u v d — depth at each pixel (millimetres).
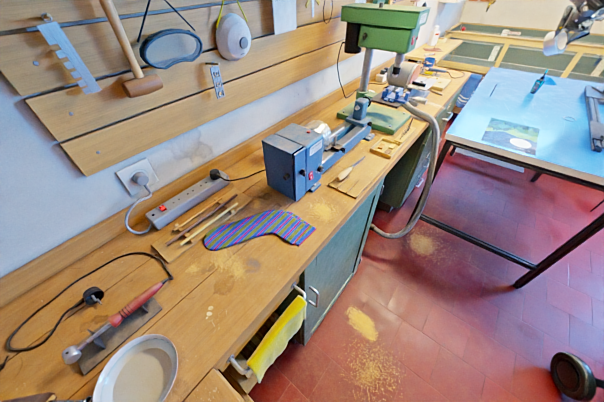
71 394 444
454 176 2194
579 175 976
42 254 596
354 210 799
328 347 1240
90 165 577
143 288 587
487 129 1211
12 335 514
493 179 2153
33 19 420
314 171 780
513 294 1416
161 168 740
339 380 1142
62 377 463
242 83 812
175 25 589
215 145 860
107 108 555
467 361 1185
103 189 639
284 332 627
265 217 734
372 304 1391
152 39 530
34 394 445
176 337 508
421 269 1542
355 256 1240
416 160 1509
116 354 466
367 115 1161
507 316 1330
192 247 670
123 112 583
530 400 1076
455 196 2009
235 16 665
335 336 1276
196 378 457
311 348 1239
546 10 2307
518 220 1813
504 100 1453
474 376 1142
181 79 654
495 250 1388
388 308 1373
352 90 1439
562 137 1144
